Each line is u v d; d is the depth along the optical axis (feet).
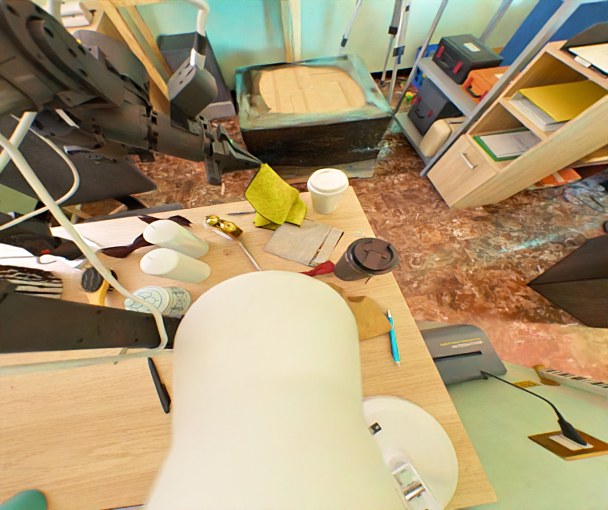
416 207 4.514
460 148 3.696
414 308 3.623
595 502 0.995
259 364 0.235
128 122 0.689
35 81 0.447
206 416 0.185
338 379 0.246
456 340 2.220
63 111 0.850
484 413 1.778
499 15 3.627
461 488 1.006
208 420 0.179
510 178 3.427
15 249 1.690
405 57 6.172
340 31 5.347
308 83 3.878
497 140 3.407
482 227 4.243
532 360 3.224
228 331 0.303
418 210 4.480
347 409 0.201
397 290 1.424
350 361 0.304
